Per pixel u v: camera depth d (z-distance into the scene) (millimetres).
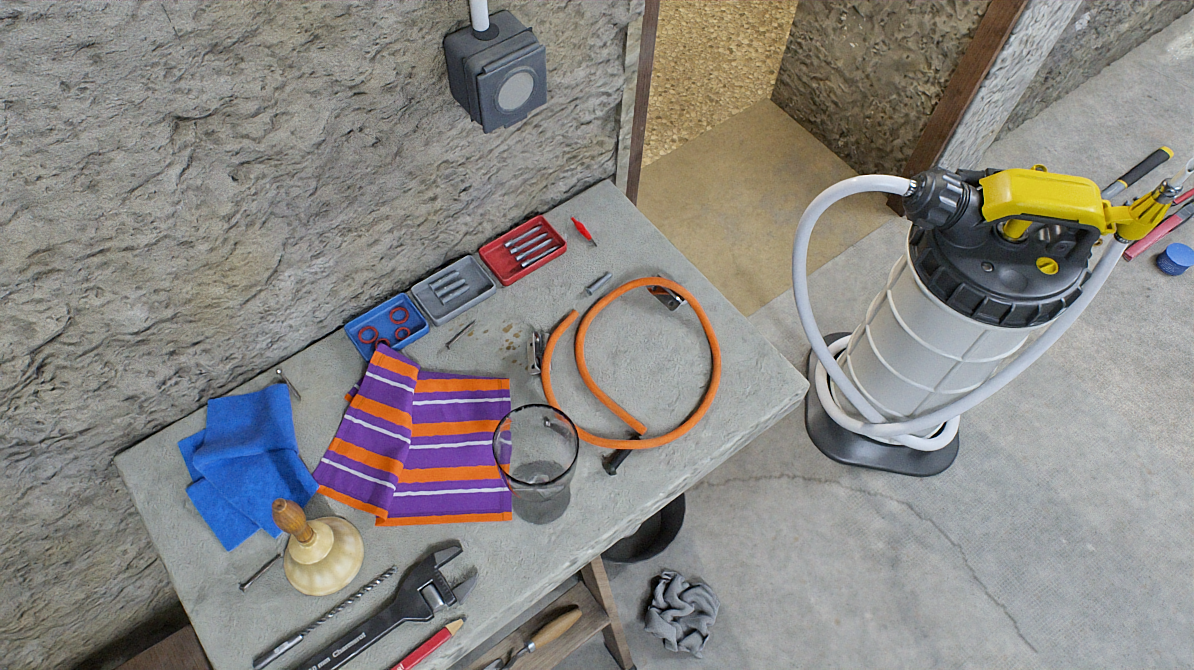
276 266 854
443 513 866
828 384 1812
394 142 823
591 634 1341
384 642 800
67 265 698
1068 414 1827
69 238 681
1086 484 1743
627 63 967
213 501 863
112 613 1149
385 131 810
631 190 1277
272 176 771
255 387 940
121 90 614
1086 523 1699
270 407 911
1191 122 2301
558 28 851
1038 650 1568
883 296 1493
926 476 1742
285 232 833
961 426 1807
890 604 1608
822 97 2142
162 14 584
